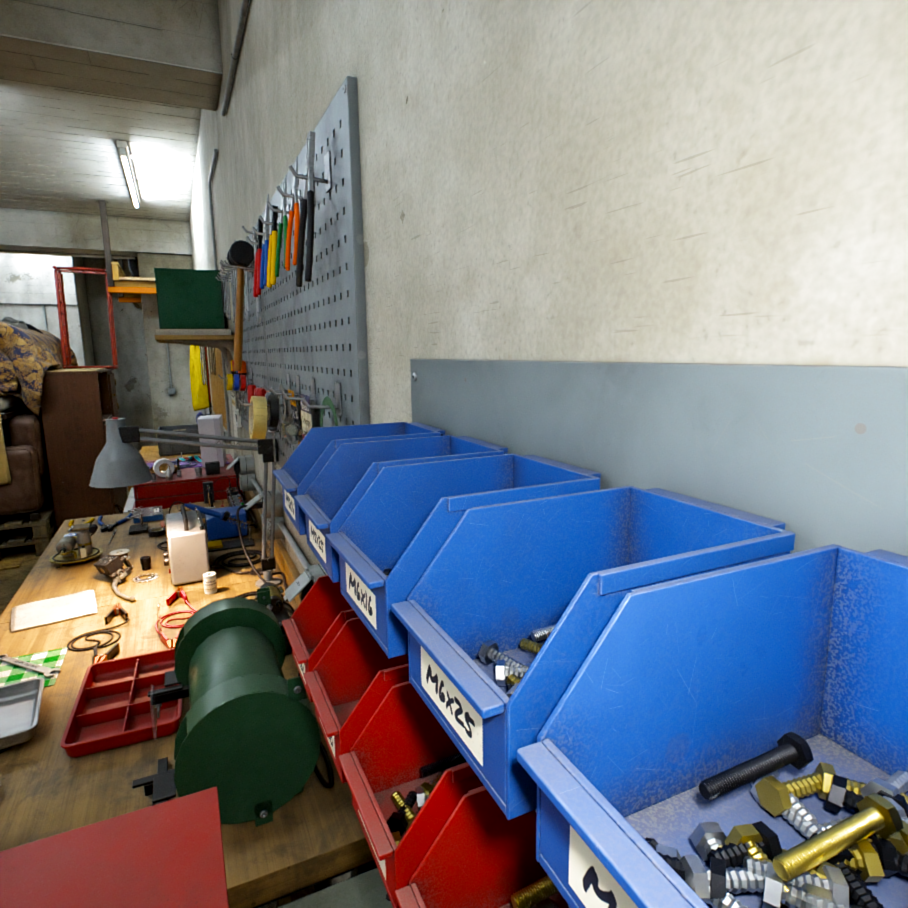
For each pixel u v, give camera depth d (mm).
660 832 193
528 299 442
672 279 314
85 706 1063
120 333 8302
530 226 432
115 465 1385
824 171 238
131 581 1664
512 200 451
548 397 426
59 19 1946
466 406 549
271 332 1523
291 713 747
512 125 442
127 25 2027
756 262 269
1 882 515
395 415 738
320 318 1007
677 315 313
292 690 743
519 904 320
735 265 279
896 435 220
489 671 292
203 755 706
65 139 3686
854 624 225
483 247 498
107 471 1380
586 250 376
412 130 614
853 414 234
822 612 230
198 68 2133
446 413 592
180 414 6264
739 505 286
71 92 3030
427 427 605
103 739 938
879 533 229
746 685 217
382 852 334
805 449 253
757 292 269
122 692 1108
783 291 258
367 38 716
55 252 5840
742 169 271
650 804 205
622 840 142
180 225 5972
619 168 343
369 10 701
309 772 770
